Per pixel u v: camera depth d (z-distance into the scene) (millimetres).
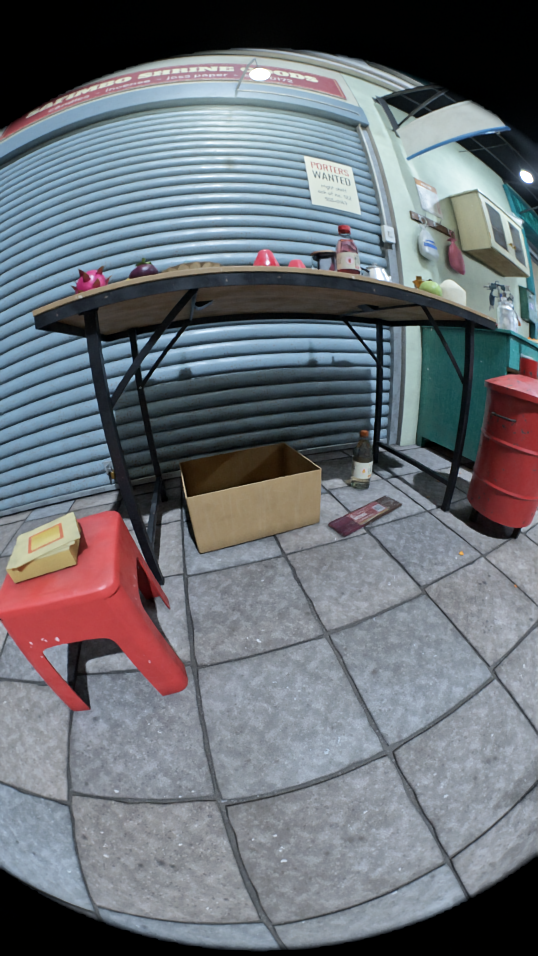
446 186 702
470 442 1161
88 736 344
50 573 359
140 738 364
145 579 655
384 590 662
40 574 350
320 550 831
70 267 763
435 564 710
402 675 449
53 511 1181
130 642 380
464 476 1179
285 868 139
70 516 444
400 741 330
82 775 262
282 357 1246
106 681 469
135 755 330
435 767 257
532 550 662
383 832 174
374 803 232
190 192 718
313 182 767
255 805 259
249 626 611
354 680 464
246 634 591
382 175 717
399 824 179
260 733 385
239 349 1179
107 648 547
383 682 446
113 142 365
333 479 1239
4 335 789
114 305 476
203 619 634
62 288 798
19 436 1050
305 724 394
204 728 399
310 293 622
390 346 1335
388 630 554
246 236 908
